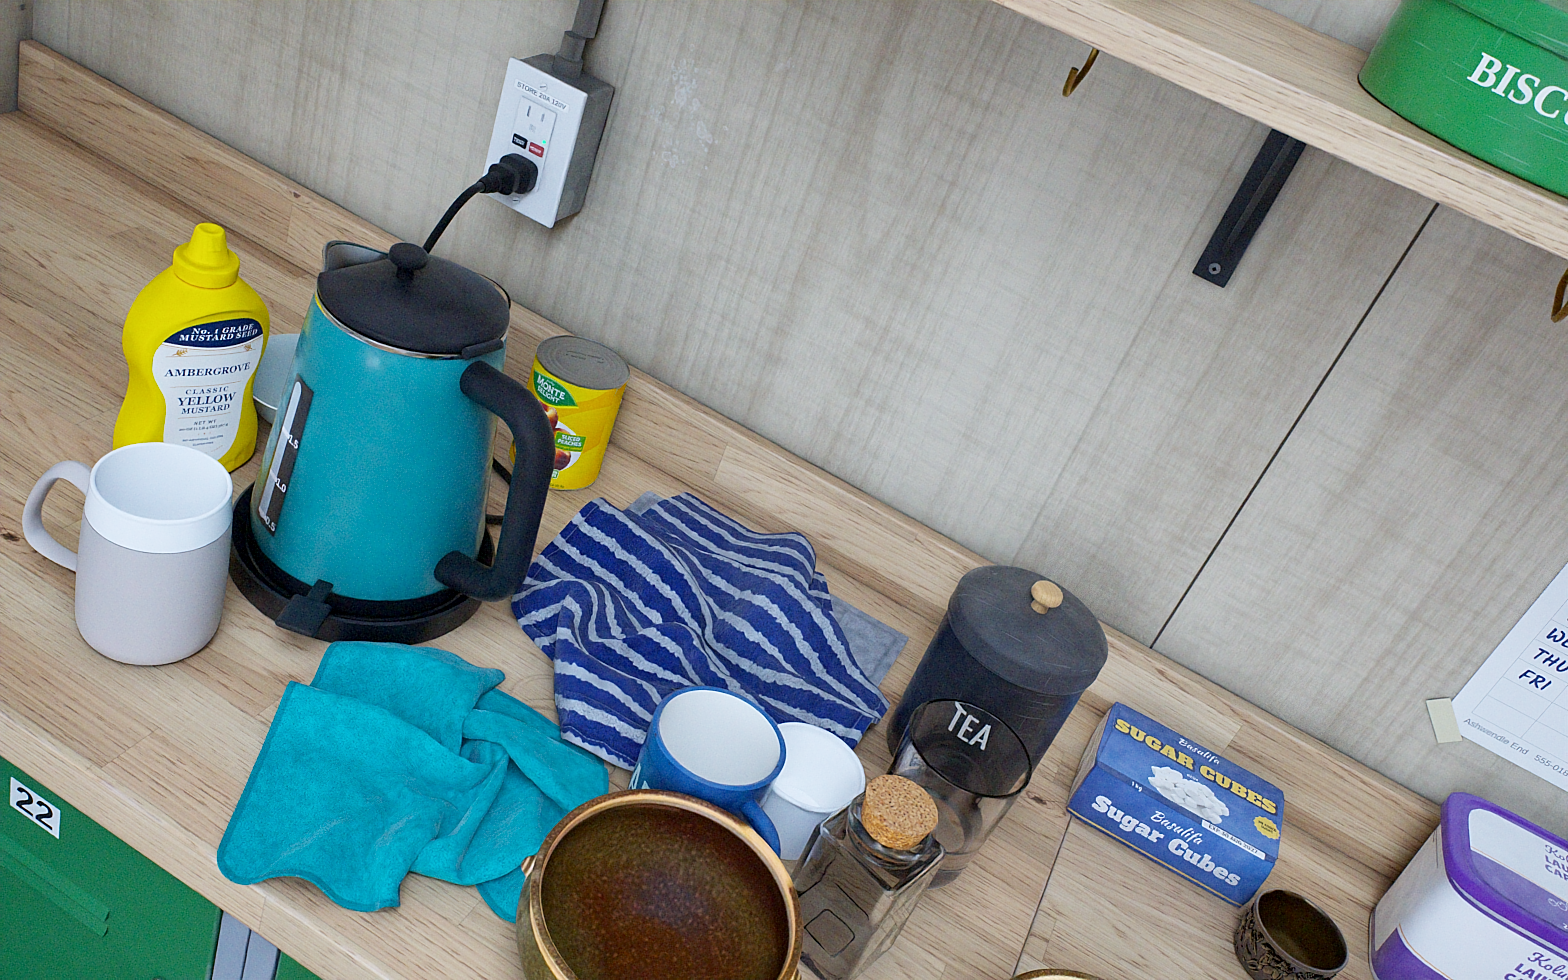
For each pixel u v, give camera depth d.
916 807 0.755
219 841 0.739
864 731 0.913
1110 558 1.044
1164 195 0.921
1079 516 1.041
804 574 1.060
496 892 0.764
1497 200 0.644
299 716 0.806
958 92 0.952
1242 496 0.981
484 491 0.905
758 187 1.045
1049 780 1.000
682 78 1.035
